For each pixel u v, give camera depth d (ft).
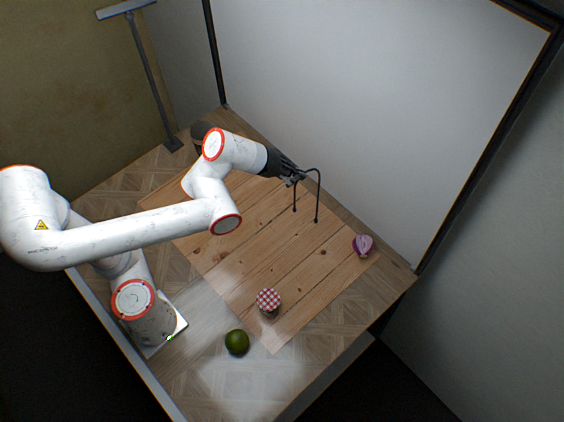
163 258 5.103
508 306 4.257
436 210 4.065
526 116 2.913
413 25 3.028
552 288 3.654
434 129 3.469
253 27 4.548
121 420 6.982
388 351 7.428
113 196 5.533
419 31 3.020
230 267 5.021
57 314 7.853
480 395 5.842
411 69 3.279
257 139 5.931
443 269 4.763
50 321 7.792
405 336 6.630
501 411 5.644
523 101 2.665
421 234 4.486
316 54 4.030
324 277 4.940
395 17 3.103
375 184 4.579
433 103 3.316
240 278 4.954
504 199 3.493
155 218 3.258
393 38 3.232
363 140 4.277
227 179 5.612
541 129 2.883
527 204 3.342
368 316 4.723
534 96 2.785
